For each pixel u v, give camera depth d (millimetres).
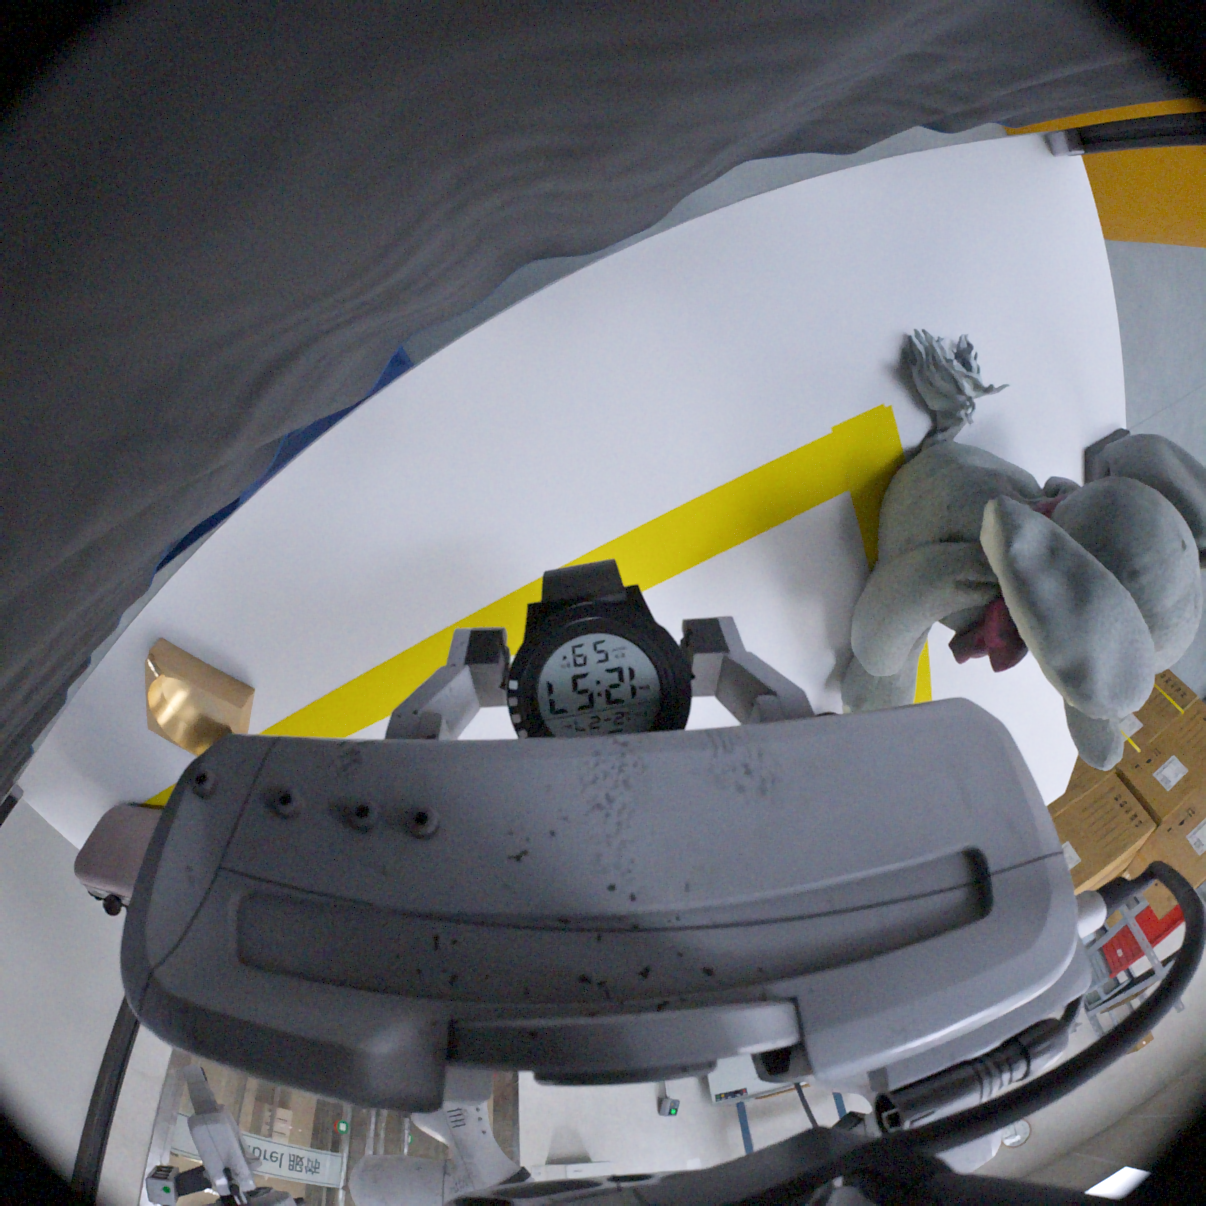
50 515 53
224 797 85
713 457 271
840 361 245
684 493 281
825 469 277
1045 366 242
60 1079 363
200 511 189
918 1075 53
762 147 162
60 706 312
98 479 64
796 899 76
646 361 242
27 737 257
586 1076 55
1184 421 1004
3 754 190
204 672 306
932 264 213
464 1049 52
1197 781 987
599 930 73
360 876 77
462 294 171
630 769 96
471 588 301
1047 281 210
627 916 75
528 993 65
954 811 82
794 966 66
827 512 292
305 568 284
